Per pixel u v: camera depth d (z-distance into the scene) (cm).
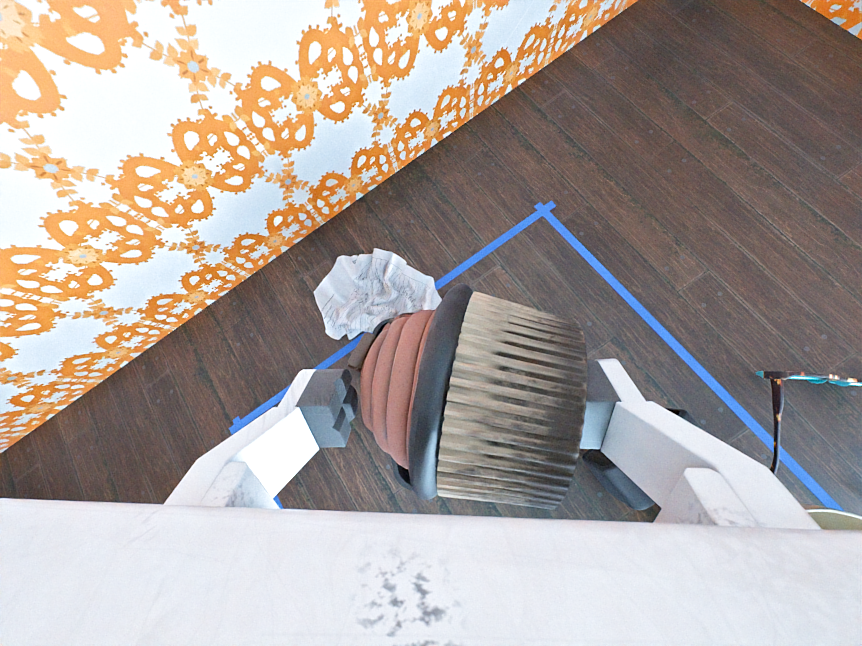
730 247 45.7
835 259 43.5
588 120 52.7
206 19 27.1
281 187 45.0
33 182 29.2
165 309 51.2
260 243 51.4
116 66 26.3
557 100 54.3
